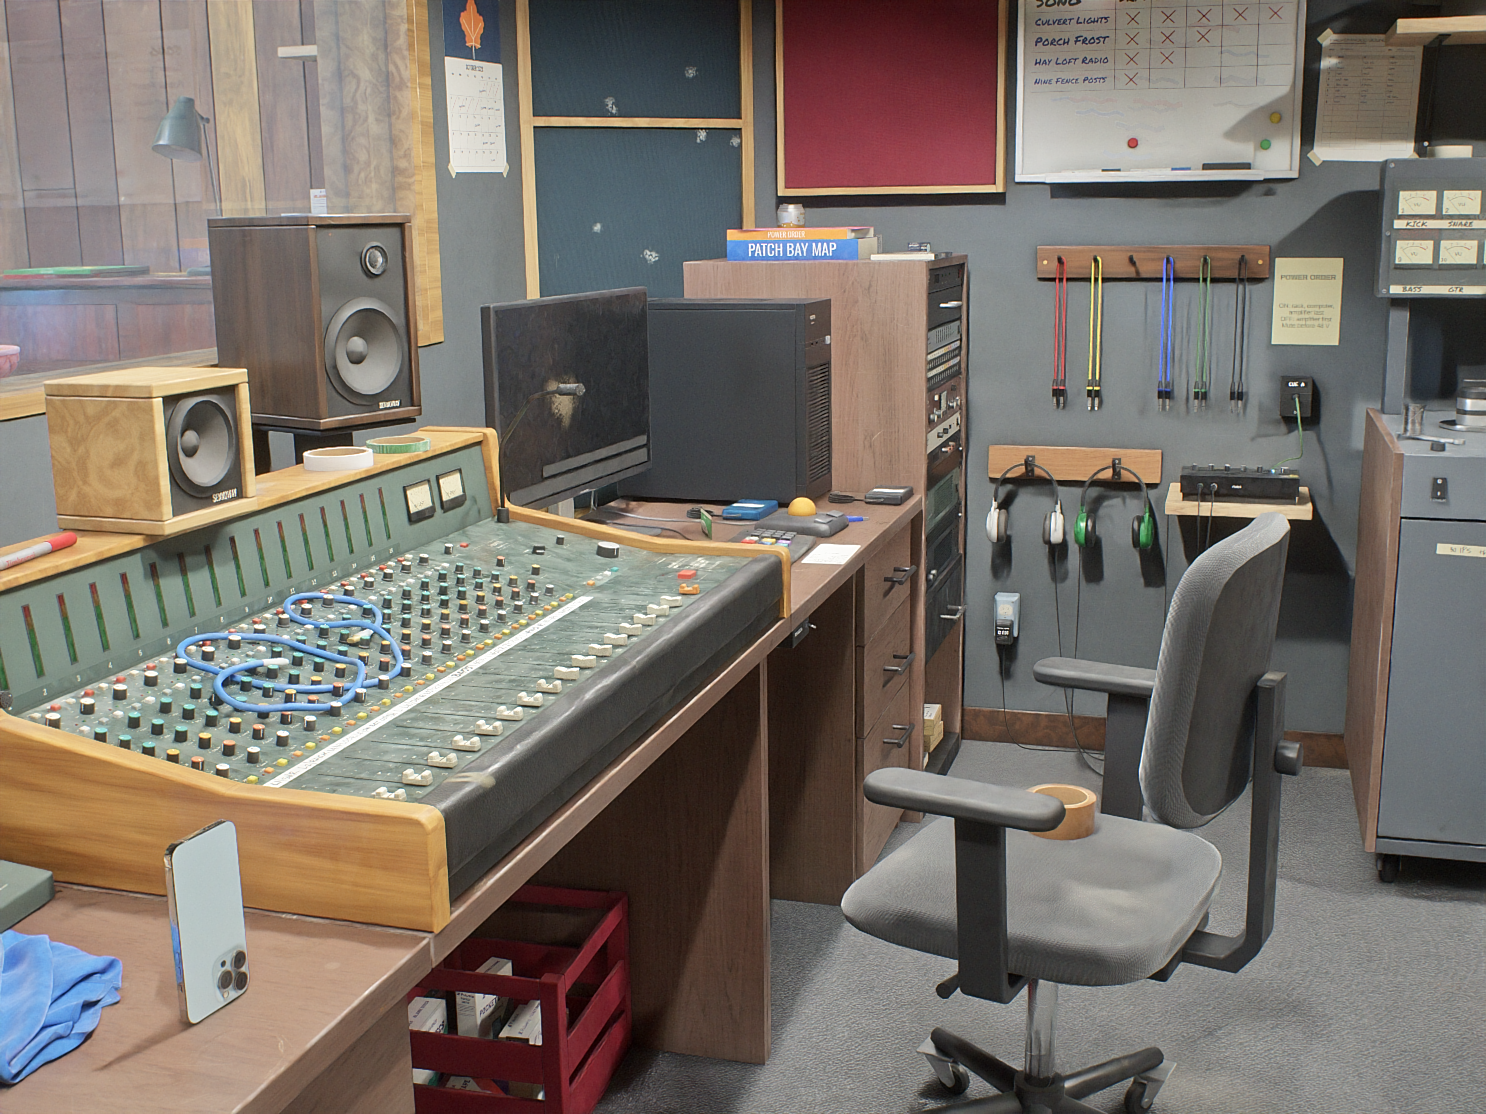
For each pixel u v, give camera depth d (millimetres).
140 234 4653
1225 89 3695
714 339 3297
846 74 3902
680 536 3060
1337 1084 2523
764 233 3572
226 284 2589
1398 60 3584
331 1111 1275
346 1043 1244
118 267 4326
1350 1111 2446
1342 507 3822
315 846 1396
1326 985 2848
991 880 1911
